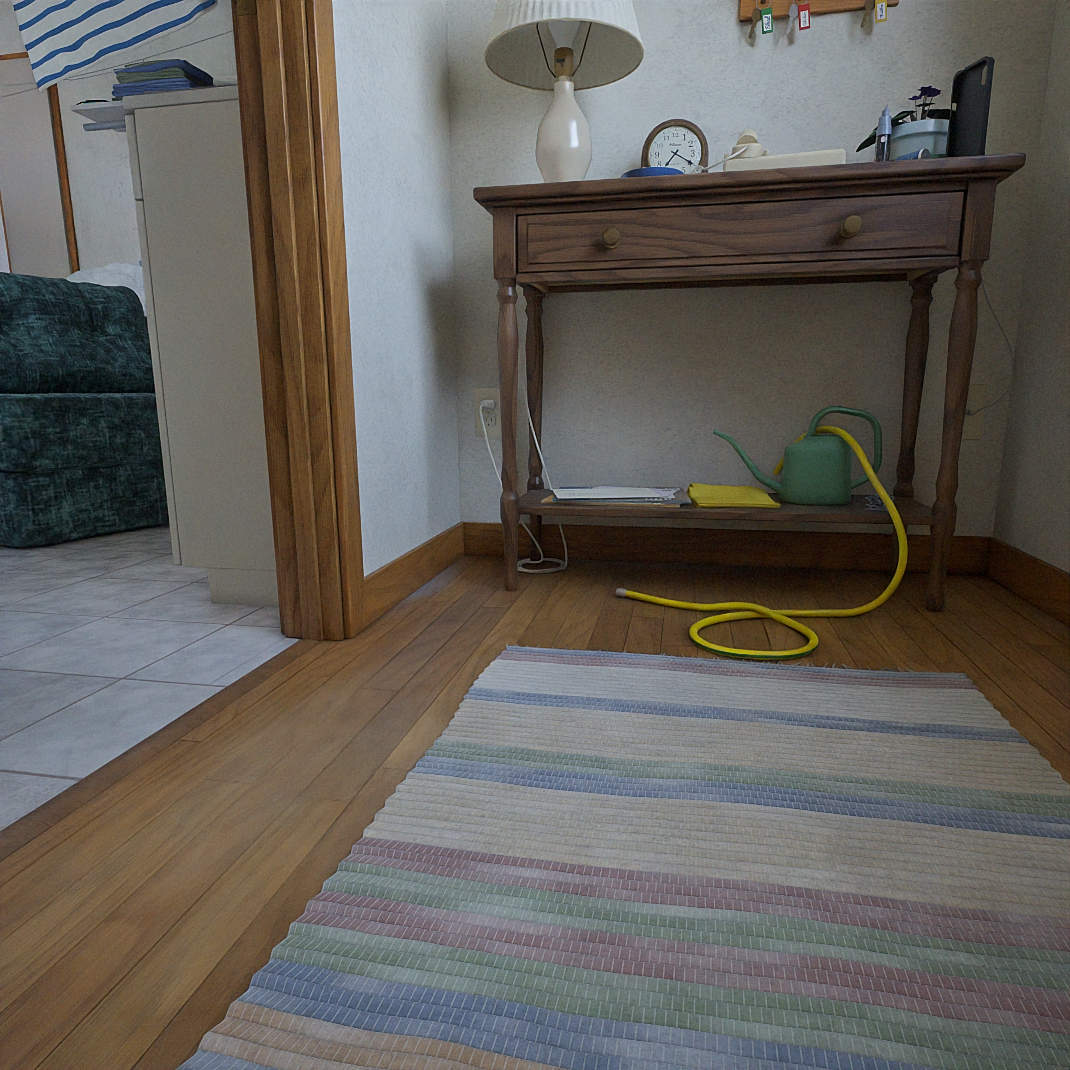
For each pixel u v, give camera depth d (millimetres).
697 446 1661
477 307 1698
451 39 1596
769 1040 446
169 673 1057
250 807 712
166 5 1899
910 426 1508
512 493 1441
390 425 1361
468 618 1306
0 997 488
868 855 623
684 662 1072
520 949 521
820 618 1293
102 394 2111
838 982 489
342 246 1119
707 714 898
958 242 1206
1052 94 1377
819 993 481
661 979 493
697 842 643
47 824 683
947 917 549
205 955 524
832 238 1238
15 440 1858
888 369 1553
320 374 1109
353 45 1165
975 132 1191
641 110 1549
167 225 1282
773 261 1266
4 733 872
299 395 1110
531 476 1688
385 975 498
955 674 1011
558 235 1324
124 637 1216
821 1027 455
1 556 1840
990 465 1550
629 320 1637
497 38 1307
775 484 1464
